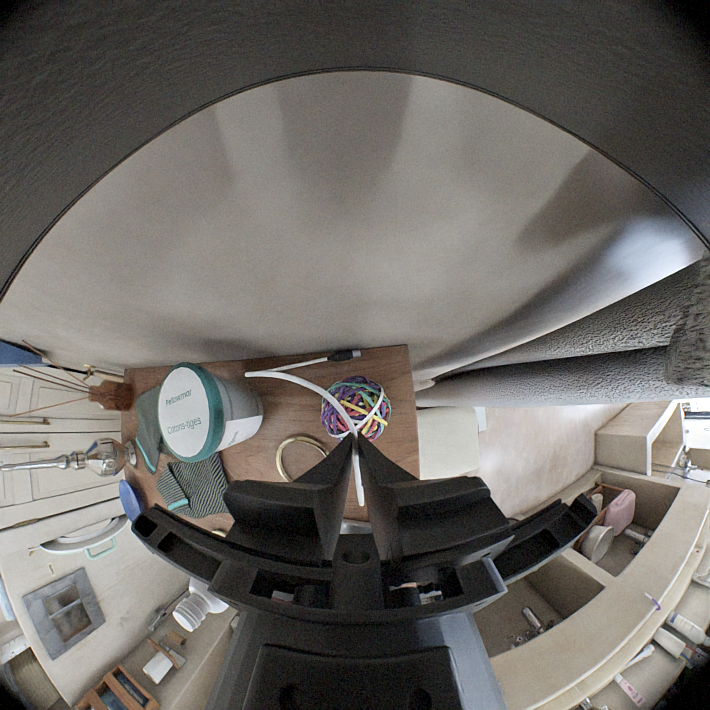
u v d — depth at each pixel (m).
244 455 0.180
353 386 0.140
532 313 0.123
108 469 0.118
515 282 0.079
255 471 0.174
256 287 0.079
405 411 0.179
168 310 0.082
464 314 0.126
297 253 0.062
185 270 0.057
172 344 0.138
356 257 0.067
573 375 0.069
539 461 0.705
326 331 0.144
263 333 0.137
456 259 0.067
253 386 0.202
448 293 0.095
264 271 0.069
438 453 0.449
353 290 0.091
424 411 0.497
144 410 0.198
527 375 0.119
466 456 0.429
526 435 0.783
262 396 0.198
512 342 0.246
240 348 0.170
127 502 0.144
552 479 0.631
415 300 0.103
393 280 0.083
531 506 0.610
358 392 0.136
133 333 0.099
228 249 0.053
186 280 0.063
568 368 0.077
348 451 0.085
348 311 0.113
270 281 0.076
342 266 0.072
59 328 0.051
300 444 0.179
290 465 0.174
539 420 0.789
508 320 0.141
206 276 0.064
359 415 0.129
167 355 0.172
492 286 0.085
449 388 0.249
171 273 0.056
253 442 0.184
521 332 0.187
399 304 0.108
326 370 0.199
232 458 0.179
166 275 0.056
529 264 0.061
